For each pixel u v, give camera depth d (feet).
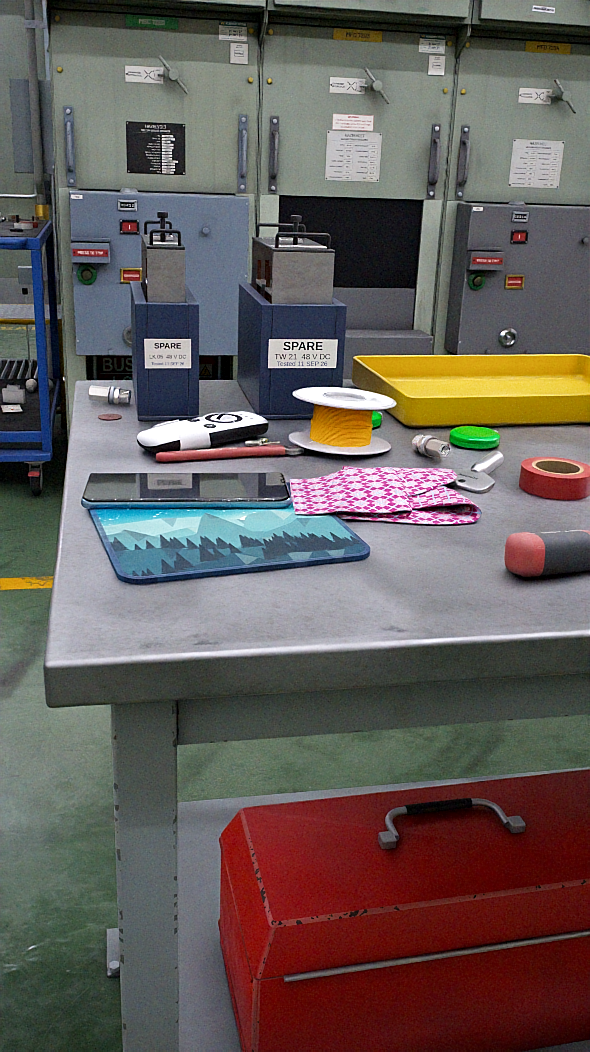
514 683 2.089
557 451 3.099
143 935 2.105
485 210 9.778
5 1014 4.293
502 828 3.349
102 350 9.566
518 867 3.165
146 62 9.109
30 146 14.387
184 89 9.104
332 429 2.950
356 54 9.427
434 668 1.859
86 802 5.708
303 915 2.929
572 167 10.222
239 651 1.773
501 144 9.998
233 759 6.170
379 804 3.448
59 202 9.406
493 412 3.325
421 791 3.529
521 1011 3.184
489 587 2.080
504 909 3.053
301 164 9.700
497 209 9.797
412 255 10.274
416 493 2.580
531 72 9.796
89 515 2.399
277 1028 2.966
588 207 10.145
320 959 2.919
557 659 1.906
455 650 1.853
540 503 2.613
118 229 9.188
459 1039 3.166
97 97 9.138
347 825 3.333
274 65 9.325
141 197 9.123
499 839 3.294
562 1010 3.227
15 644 7.489
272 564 2.119
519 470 2.890
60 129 9.177
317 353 3.280
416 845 3.249
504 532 2.396
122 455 2.882
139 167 9.424
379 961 2.953
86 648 1.758
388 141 9.777
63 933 4.748
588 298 10.325
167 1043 2.232
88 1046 4.155
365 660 1.823
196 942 3.663
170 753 1.951
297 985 2.920
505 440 3.200
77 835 5.430
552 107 9.960
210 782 5.935
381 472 2.639
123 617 1.881
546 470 2.781
